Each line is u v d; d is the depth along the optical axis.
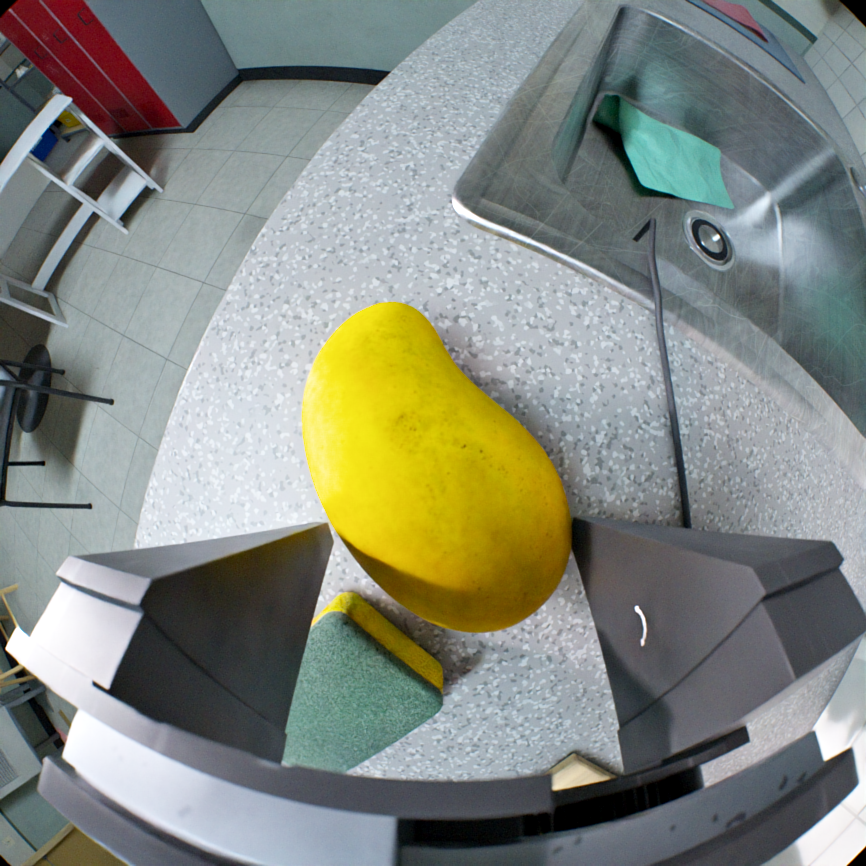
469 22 0.182
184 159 1.171
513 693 0.160
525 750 0.158
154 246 1.148
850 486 0.156
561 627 0.161
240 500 0.169
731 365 0.163
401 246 0.172
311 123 1.152
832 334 0.235
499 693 0.160
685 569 0.056
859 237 0.175
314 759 0.130
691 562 0.055
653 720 0.056
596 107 0.351
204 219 1.143
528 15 0.182
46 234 1.205
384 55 0.962
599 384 0.166
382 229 0.173
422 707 0.130
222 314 0.174
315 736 0.131
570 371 0.167
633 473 0.164
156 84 0.783
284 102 1.167
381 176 0.175
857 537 0.153
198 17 0.643
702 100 0.275
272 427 0.170
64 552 1.105
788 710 0.148
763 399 0.162
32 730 0.856
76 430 1.125
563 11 0.183
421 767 0.159
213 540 0.081
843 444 0.154
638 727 0.061
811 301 0.273
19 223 0.711
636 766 0.056
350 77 1.124
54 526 1.112
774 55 0.173
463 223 0.172
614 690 0.078
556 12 0.182
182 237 1.143
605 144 0.348
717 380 0.164
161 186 1.167
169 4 0.461
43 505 0.860
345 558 0.166
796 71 0.171
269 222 0.175
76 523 1.107
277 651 0.081
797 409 0.157
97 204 1.069
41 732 0.922
